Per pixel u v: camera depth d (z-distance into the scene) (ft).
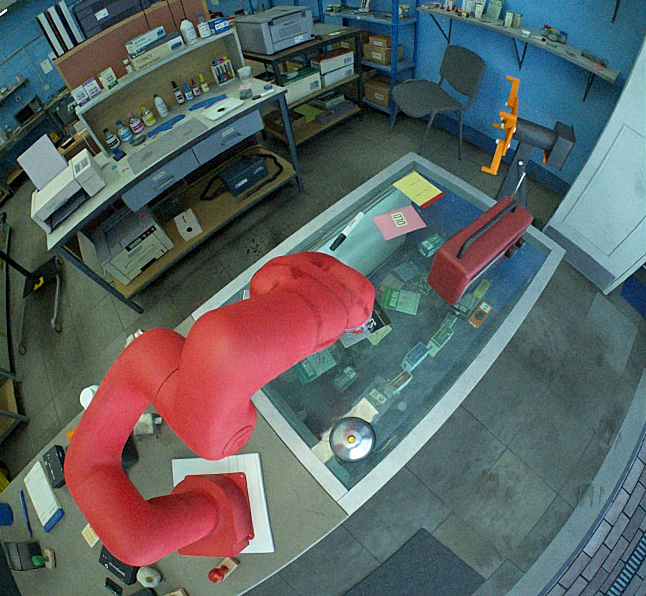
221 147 4.787
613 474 3.227
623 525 2.686
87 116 4.041
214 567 1.295
